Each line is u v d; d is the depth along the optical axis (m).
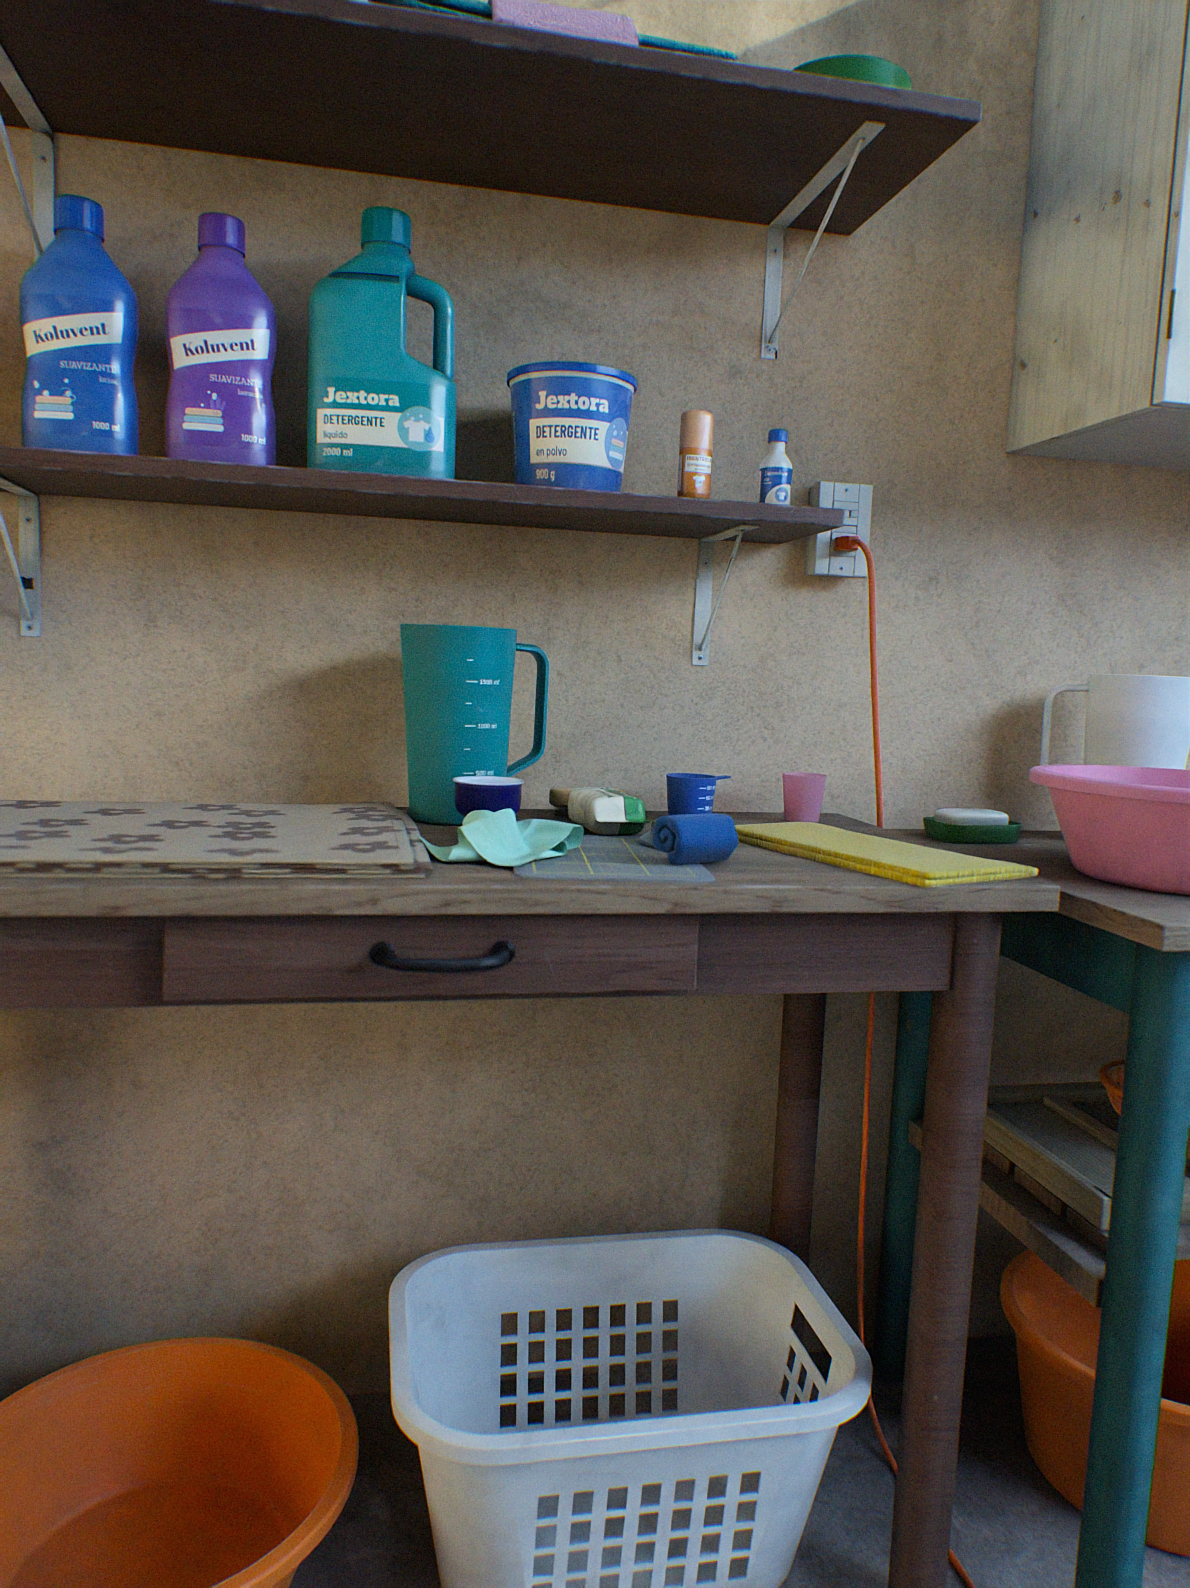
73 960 0.882
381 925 0.909
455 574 1.352
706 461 1.280
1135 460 1.487
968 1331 1.628
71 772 1.289
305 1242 1.410
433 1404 1.283
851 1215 1.566
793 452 1.420
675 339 1.373
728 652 1.433
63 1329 1.361
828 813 1.479
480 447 1.340
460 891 0.898
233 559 1.298
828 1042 1.527
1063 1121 1.377
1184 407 1.207
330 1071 1.391
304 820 1.149
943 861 1.058
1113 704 1.396
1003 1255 1.625
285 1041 1.375
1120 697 1.388
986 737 1.522
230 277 1.144
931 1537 1.106
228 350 1.145
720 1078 1.501
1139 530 1.533
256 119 1.159
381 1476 1.303
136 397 1.257
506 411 1.341
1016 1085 1.458
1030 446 1.428
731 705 1.442
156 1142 1.358
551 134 1.165
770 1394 1.330
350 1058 1.395
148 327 1.251
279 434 1.292
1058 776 1.141
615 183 1.276
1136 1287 1.036
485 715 1.214
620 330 1.358
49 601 1.263
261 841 1.010
